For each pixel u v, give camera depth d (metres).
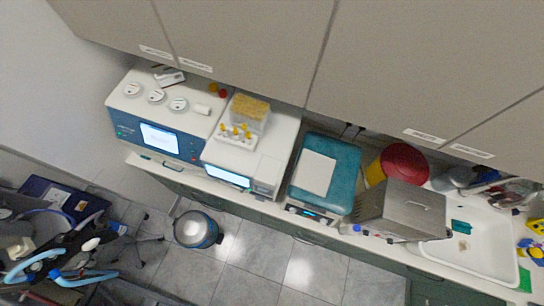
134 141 0.968
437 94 0.491
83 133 0.891
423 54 0.425
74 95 0.809
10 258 0.918
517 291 1.016
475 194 0.999
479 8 0.338
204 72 0.692
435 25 0.377
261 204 1.118
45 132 0.756
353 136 1.286
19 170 1.373
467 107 0.495
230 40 0.549
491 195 0.990
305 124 1.329
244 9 0.465
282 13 0.446
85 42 0.787
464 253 1.055
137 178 1.311
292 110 0.864
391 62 0.461
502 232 1.020
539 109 0.445
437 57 0.422
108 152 1.042
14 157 1.326
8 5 0.576
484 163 0.635
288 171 1.199
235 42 0.549
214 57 0.619
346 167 0.956
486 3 0.331
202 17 0.517
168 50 0.657
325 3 0.403
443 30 0.379
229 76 0.669
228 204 1.404
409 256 1.061
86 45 0.793
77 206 1.535
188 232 1.510
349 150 0.991
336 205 0.886
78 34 0.735
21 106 0.670
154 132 0.894
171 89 0.916
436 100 0.505
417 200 0.828
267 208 1.111
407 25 0.391
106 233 1.054
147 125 0.880
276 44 0.515
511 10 0.328
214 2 0.474
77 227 0.920
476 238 1.086
